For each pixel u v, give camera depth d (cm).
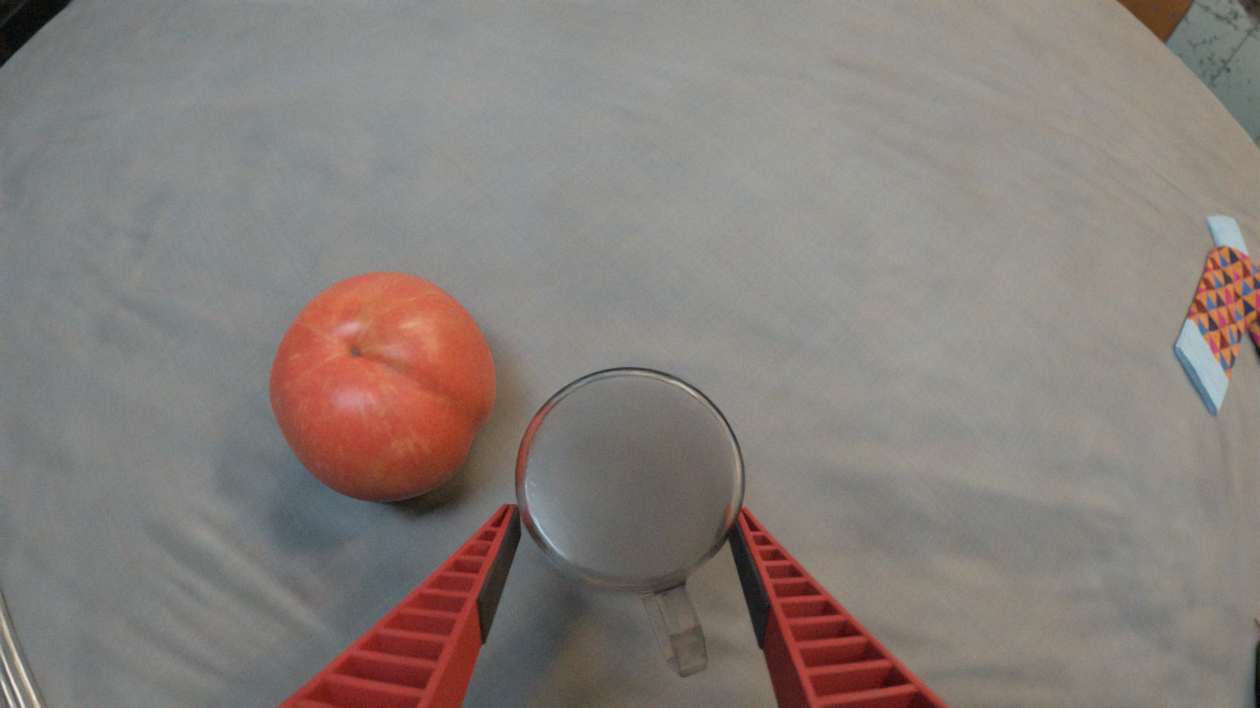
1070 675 20.1
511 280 27.6
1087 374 26.2
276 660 20.5
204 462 23.7
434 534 23.1
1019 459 24.4
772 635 12.1
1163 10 46.5
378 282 19.7
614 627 21.8
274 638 20.9
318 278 27.5
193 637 20.5
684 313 27.1
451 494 23.7
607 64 33.4
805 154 31.0
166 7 39.0
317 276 27.6
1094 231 30.1
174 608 20.9
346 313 18.7
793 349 26.5
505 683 20.8
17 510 21.7
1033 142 32.8
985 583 22.2
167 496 23.0
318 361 17.9
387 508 23.4
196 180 30.2
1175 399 25.6
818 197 29.9
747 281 27.8
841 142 31.5
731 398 25.5
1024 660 20.6
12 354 25.5
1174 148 34.9
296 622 21.3
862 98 33.1
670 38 34.6
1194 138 36.1
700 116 31.8
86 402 24.6
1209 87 47.0
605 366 26.0
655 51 34.0
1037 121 33.8
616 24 35.1
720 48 34.3
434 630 12.0
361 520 23.1
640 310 27.1
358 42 34.6
